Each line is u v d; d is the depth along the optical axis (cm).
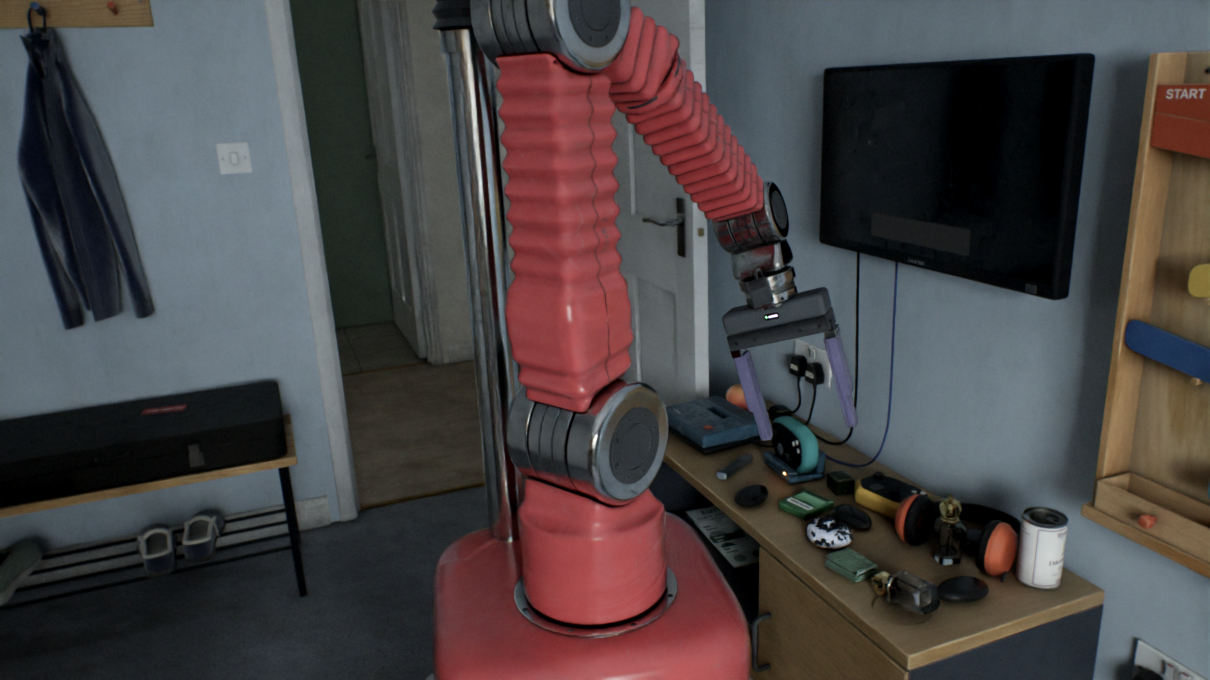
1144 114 117.0
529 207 78.6
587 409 82.2
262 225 261.2
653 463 88.2
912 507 151.5
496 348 98.4
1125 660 140.8
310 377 277.9
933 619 133.2
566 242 76.8
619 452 83.1
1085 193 135.1
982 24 148.9
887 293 182.4
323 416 282.6
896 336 181.7
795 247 211.7
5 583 226.1
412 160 426.9
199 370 264.8
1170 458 126.6
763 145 218.2
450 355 458.4
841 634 140.0
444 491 311.1
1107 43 128.0
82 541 264.5
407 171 434.5
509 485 103.4
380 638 228.8
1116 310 133.1
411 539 279.1
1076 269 138.6
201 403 247.6
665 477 219.2
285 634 232.3
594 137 76.7
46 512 258.7
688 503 223.9
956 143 147.0
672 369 245.4
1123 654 141.0
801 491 176.4
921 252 158.8
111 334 253.3
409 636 229.1
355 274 533.3
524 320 80.8
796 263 212.3
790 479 178.6
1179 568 129.6
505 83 76.0
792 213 210.7
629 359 85.2
